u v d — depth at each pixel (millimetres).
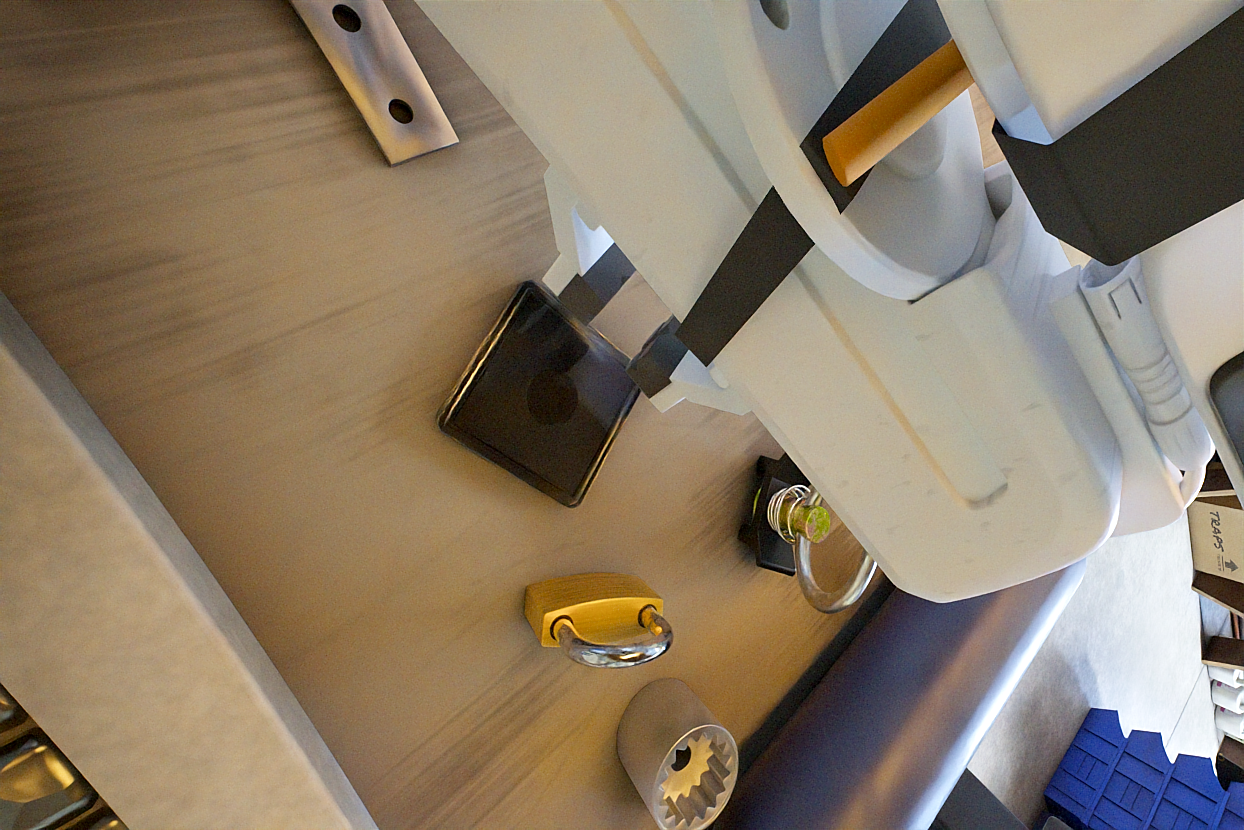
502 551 214
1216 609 2874
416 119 187
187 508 167
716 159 108
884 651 282
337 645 188
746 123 87
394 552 194
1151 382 119
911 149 103
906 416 134
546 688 227
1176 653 2599
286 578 180
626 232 126
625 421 238
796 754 257
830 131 87
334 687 188
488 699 215
